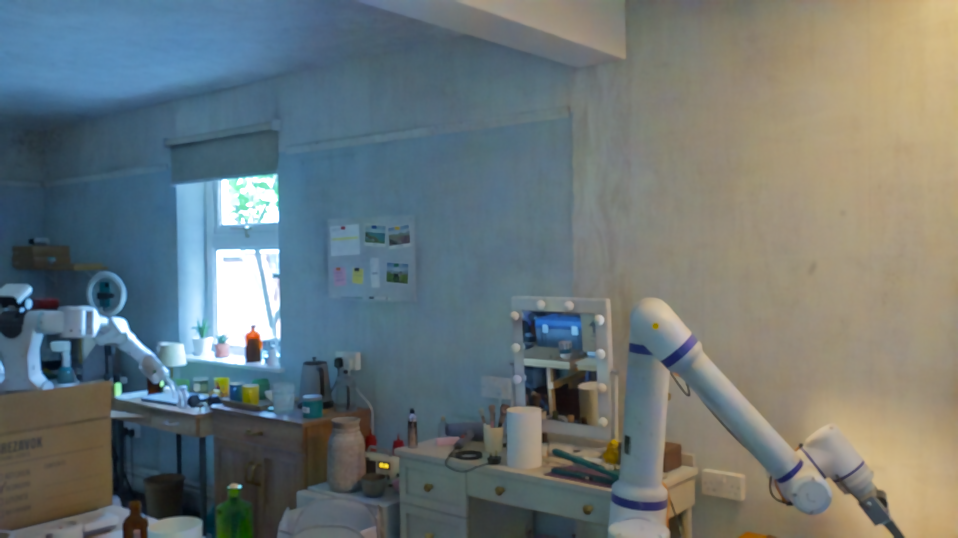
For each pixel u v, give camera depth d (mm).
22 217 6127
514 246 3508
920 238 2542
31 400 2283
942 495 2517
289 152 4412
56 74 4336
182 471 5130
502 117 3512
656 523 2227
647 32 3104
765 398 2852
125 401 4589
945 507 2512
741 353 2902
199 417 4175
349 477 3546
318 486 3666
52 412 2333
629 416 2330
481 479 3059
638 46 3129
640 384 2308
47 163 6199
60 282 6102
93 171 5760
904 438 2581
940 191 2506
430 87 3787
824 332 2726
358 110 4086
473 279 3651
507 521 3302
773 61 2813
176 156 5071
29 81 4496
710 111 2956
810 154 2743
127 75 4385
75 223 5939
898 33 2570
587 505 2745
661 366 2304
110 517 2380
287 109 4428
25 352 3609
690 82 3002
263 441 3902
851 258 2669
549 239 3397
